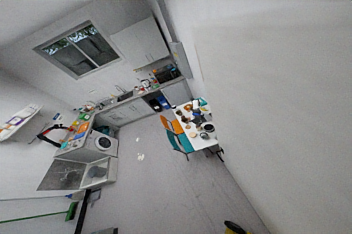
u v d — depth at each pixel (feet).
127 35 6.050
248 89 0.630
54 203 5.526
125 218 5.526
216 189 5.125
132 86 9.597
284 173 0.777
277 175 0.893
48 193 5.540
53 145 6.549
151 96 10.919
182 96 9.394
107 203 6.335
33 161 5.715
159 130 9.030
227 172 5.446
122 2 5.694
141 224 5.147
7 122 5.344
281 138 0.604
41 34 5.952
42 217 4.963
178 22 3.926
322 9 0.289
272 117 0.577
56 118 7.965
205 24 0.694
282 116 0.513
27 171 5.344
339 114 0.319
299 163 0.583
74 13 5.629
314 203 0.654
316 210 0.674
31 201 4.947
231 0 1.774
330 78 0.295
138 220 5.291
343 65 0.262
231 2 1.793
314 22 0.266
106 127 9.310
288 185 0.819
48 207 5.281
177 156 6.916
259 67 0.480
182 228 4.600
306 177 0.593
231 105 0.957
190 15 3.024
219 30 0.580
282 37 0.343
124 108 9.168
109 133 9.711
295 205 0.895
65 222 5.488
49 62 6.959
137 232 4.993
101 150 7.567
